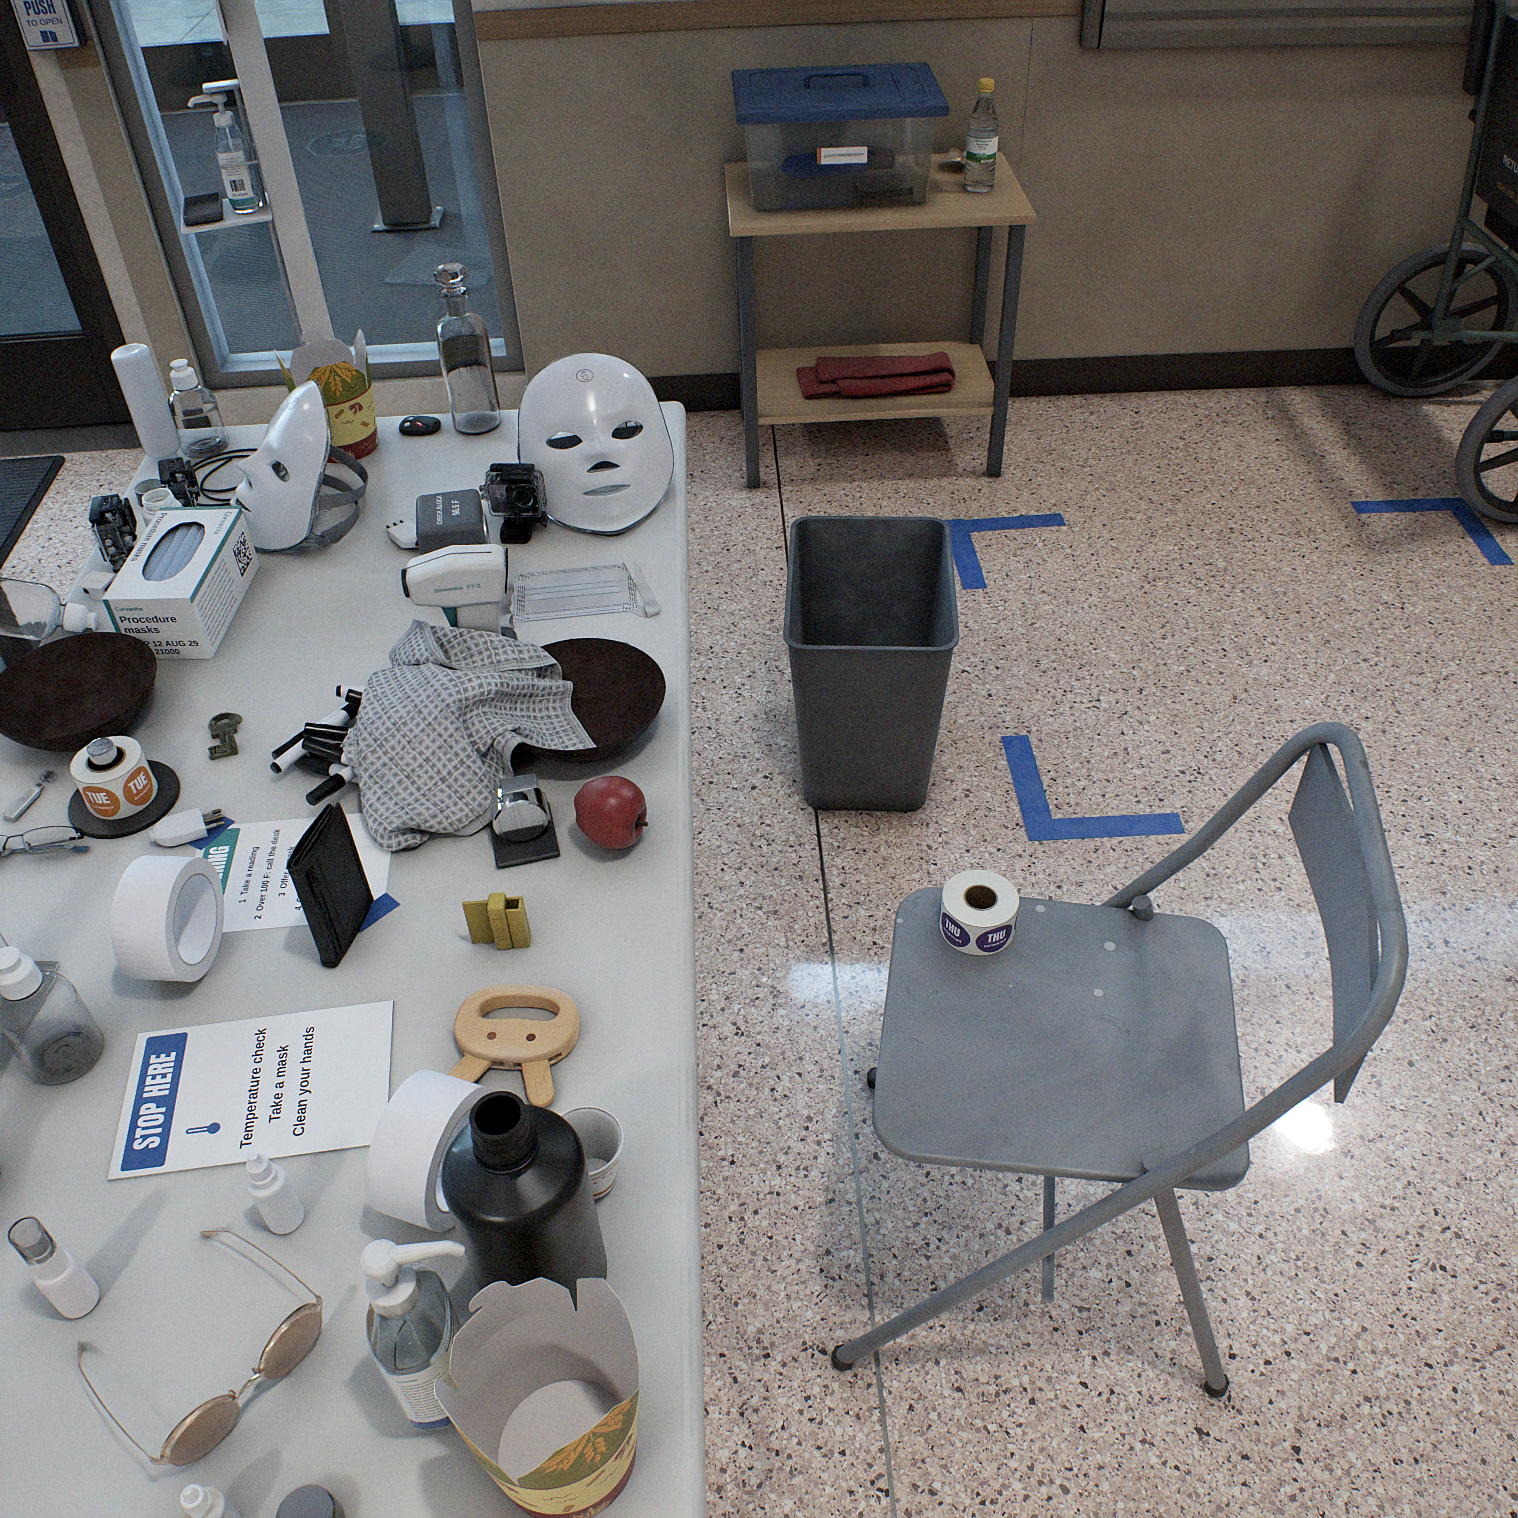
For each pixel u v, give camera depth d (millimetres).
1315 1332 1656
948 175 2891
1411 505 3017
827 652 2091
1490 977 2048
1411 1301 1679
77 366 3352
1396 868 2219
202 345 3262
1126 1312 1685
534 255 3129
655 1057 1108
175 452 1830
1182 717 2511
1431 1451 1544
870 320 3276
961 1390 1621
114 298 3145
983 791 2382
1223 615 2736
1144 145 3018
